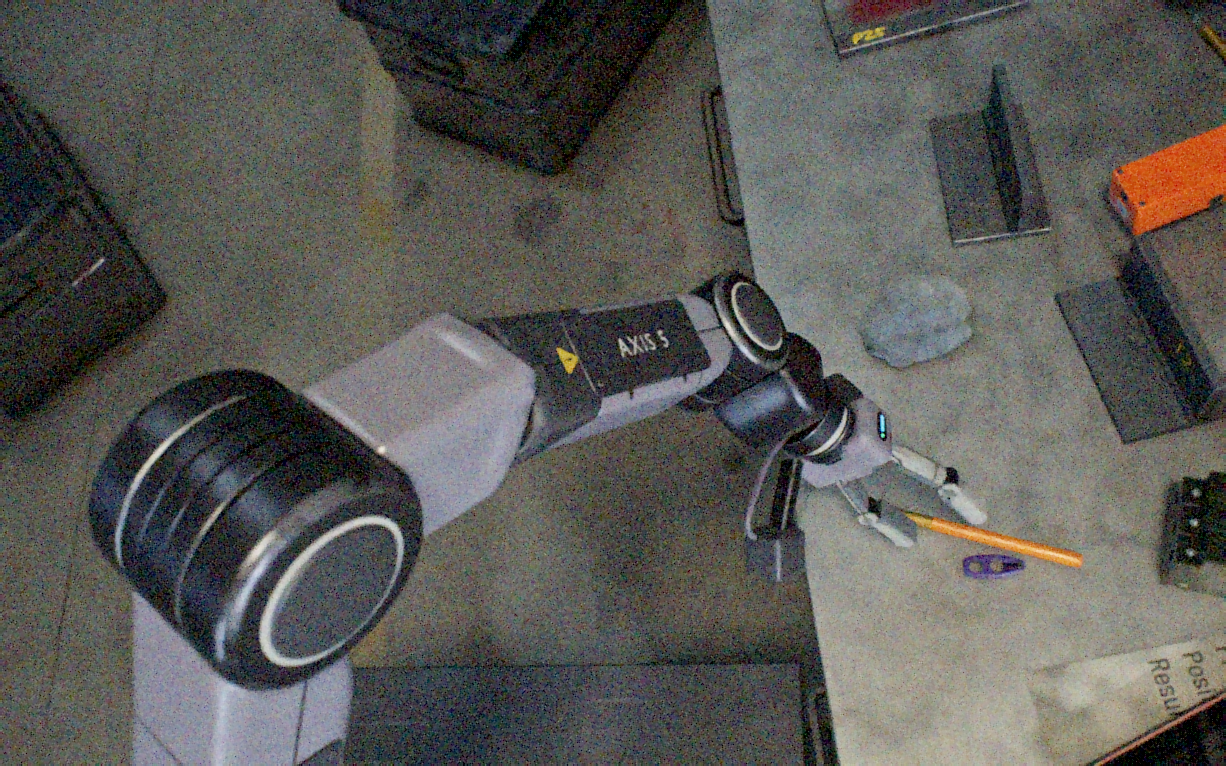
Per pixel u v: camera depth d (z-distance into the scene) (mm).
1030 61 869
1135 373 726
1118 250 777
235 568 302
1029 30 883
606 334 453
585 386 427
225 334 2139
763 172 886
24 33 2762
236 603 303
